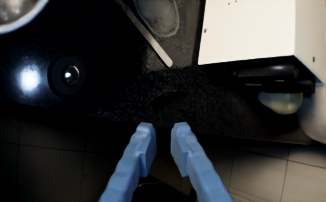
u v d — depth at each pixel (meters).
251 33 0.284
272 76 0.276
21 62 0.233
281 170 0.909
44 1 0.159
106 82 0.291
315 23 0.273
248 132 0.459
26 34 0.235
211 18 0.354
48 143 0.929
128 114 0.310
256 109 0.472
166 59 0.337
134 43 0.311
